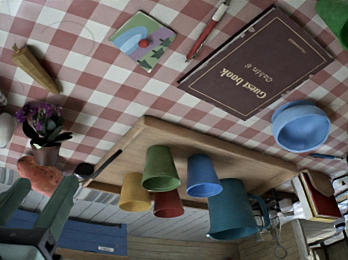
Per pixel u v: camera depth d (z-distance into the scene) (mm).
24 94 503
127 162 692
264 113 588
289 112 538
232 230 768
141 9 389
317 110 525
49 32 405
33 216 2487
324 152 732
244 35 411
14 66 449
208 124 605
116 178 751
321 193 761
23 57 406
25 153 651
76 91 509
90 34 417
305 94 548
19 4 357
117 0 374
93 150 655
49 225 193
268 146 686
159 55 452
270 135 650
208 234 687
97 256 2591
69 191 252
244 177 791
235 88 499
